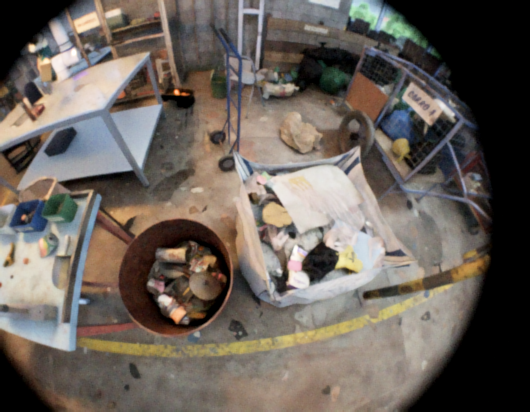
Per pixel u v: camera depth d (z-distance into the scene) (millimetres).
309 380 936
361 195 924
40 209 615
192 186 1710
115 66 1358
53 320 453
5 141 892
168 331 710
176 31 2250
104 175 1815
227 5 2080
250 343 1080
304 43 2604
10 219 584
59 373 872
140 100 2617
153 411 832
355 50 2579
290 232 910
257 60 3017
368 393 827
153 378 951
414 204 1605
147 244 953
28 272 541
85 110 914
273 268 805
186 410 852
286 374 966
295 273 740
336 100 2647
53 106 1045
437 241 1374
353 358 977
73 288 522
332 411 802
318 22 2313
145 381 936
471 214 1530
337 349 1023
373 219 873
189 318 909
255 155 1898
